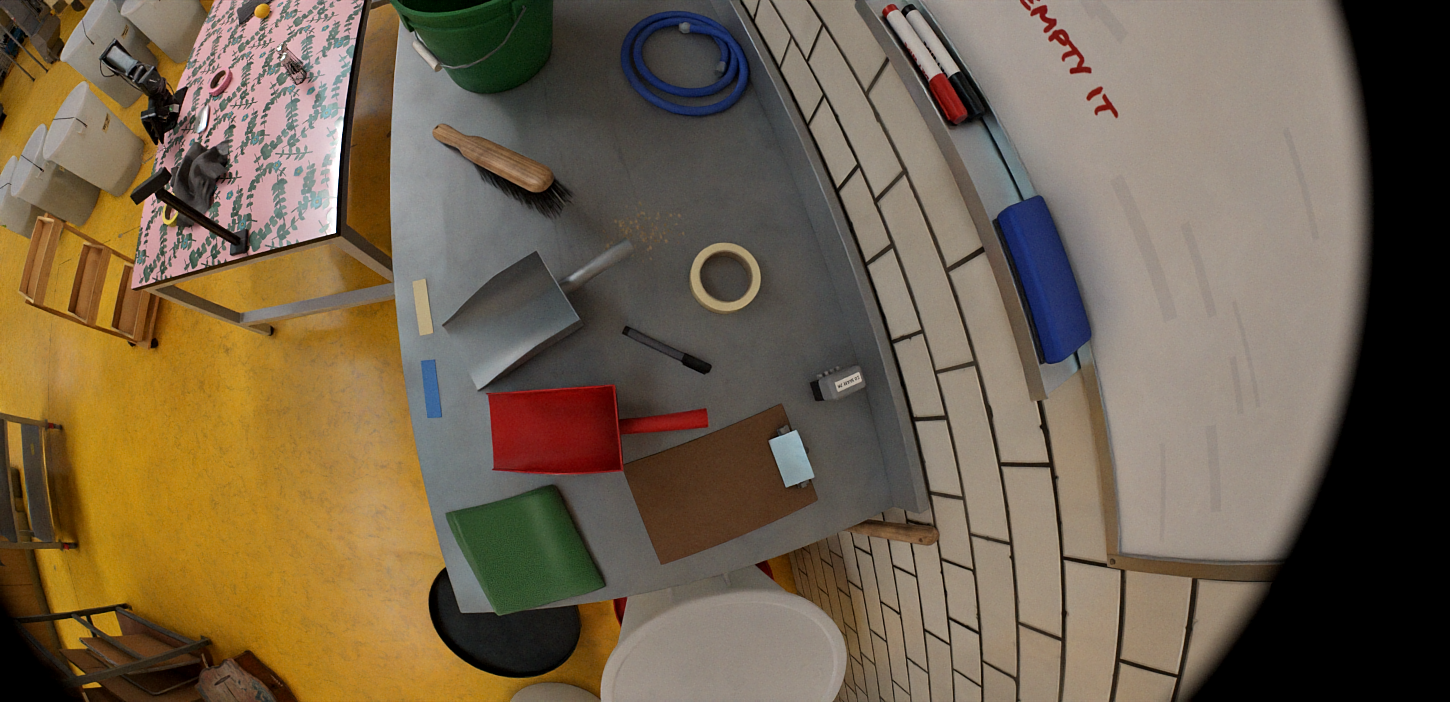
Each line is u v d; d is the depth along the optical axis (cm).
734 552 55.1
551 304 70.0
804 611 64.1
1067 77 23.9
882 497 57.0
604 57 88.5
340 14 120.4
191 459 126.9
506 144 81.0
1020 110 29.9
